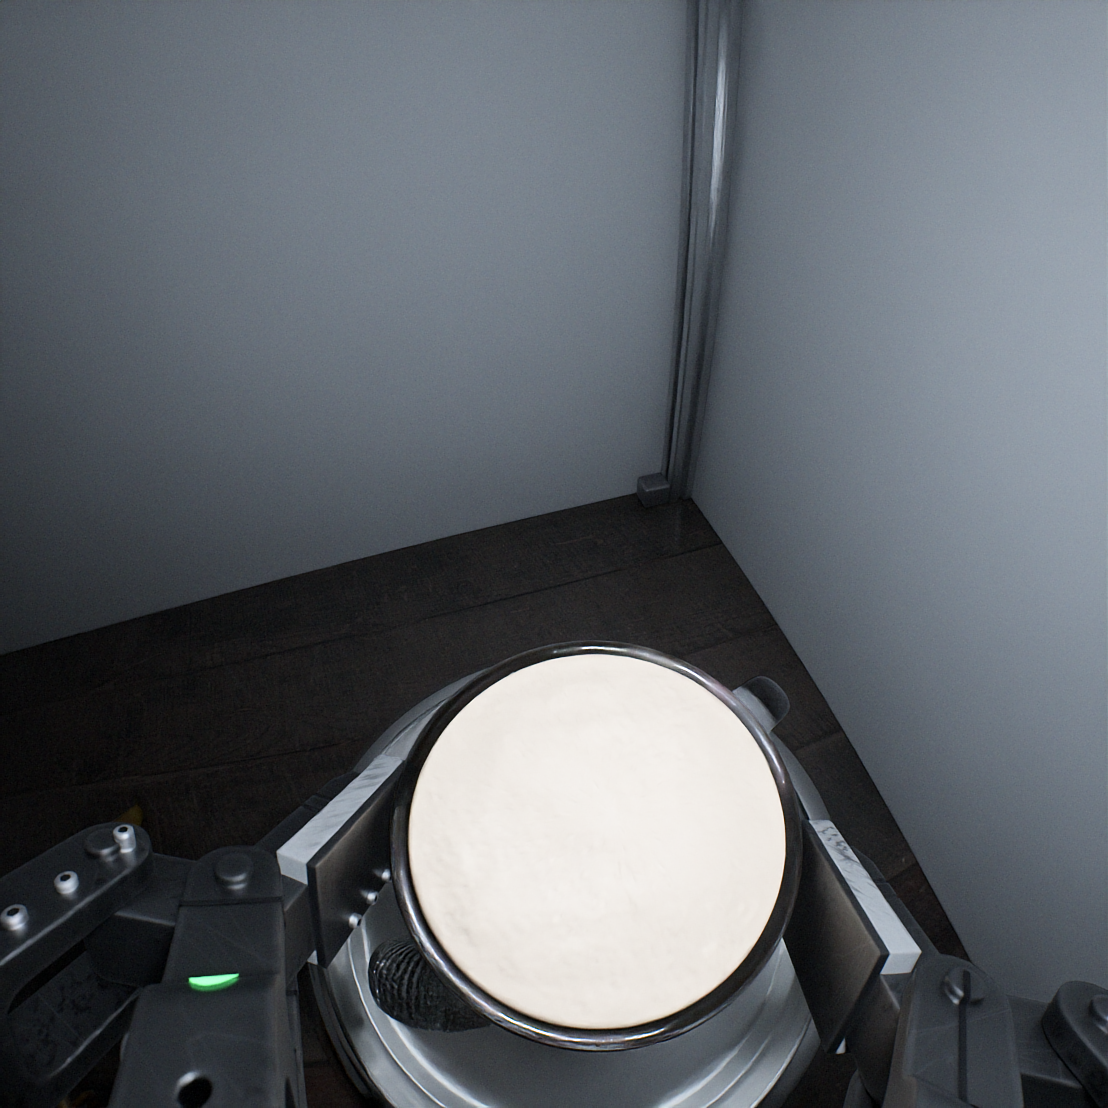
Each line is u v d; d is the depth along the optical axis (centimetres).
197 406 33.4
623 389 44.9
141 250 23.9
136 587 43.7
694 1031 20.6
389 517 48.1
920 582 24.0
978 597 20.0
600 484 53.0
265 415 36.3
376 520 47.9
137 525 38.7
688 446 49.1
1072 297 11.9
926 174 15.7
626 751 7.8
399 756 33.6
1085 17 7.4
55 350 25.5
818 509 32.5
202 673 41.1
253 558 46.4
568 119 26.6
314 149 23.7
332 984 21.3
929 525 22.6
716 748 8.0
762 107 23.4
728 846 6.8
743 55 22.5
